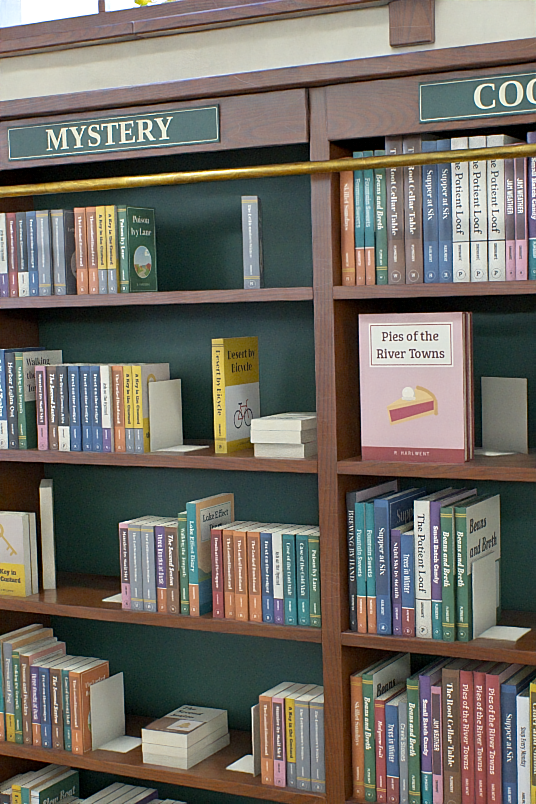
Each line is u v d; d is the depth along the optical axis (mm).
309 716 2609
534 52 2236
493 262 2370
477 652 2412
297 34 2814
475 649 2413
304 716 2610
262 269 2678
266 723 2650
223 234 2920
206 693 3037
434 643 2450
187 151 2596
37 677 2914
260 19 2822
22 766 3146
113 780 3179
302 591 2593
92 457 2775
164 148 2620
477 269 2382
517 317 2627
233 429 2719
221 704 3020
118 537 3116
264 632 2616
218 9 2842
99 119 2680
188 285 2972
